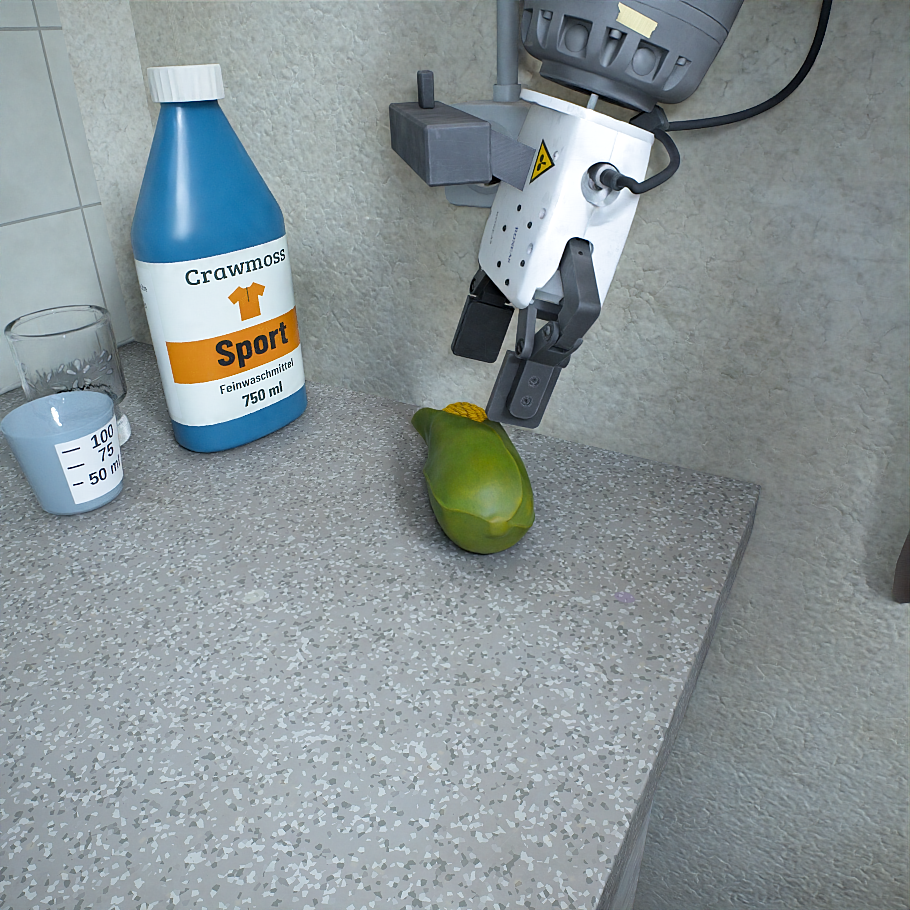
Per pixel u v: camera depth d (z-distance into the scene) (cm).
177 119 45.3
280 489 49.3
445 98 55.7
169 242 46.1
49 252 65.9
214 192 47.1
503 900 25.0
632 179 32.6
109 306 72.5
